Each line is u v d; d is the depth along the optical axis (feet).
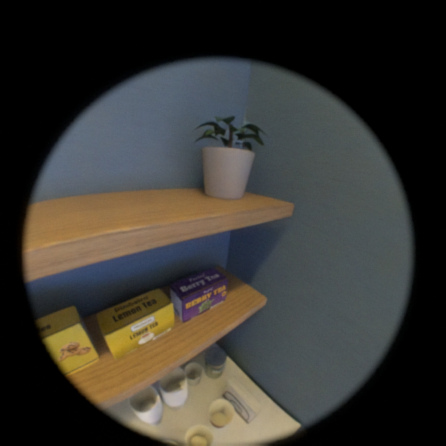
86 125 0.799
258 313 2.006
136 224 0.569
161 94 0.978
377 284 1.043
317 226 1.279
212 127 1.322
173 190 1.256
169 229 0.638
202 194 1.205
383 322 1.041
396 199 0.848
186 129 1.197
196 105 1.159
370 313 1.109
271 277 1.735
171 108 1.062
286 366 1.861
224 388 2.221
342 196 1.094
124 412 1.764
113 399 0.801
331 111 0.970
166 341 1.163
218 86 1.187
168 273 1.654
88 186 0.952
